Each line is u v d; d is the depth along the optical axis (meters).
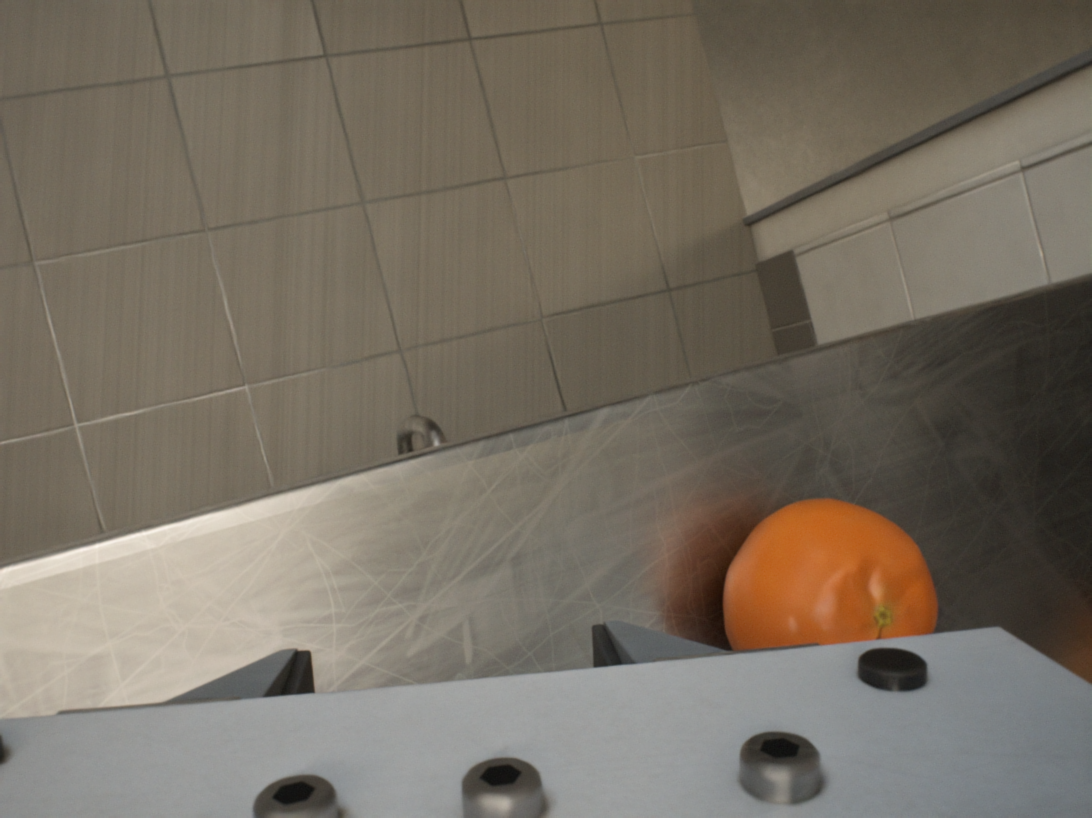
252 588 0.251
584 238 1.308
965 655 0.087
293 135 1.188
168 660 0.243
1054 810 0.061
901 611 0.256
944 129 0.990
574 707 0.081
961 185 0.992
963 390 0.333
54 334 1.085
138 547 0.243
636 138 1.344
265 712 0.083
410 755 0.074
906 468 0.323
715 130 1.387
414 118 1.240
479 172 1.265
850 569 0.254
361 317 1.201
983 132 0.955
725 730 0.075
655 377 1.329
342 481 0.261
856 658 0.088
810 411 0.311
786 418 0.308
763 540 0.271
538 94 1.300
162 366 1.120
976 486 0.332
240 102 1.169
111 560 0.241
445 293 1.239
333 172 1.201
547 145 1.299
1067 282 0.354
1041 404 0.344
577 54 1.323
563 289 1.293
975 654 0.087
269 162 1.176
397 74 1.237
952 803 0.063
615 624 0.140
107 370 1.100
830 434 0.313
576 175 1.310
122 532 0.244
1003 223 0.953
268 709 0.083
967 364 0.334
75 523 1.078
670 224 1.353
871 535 0.261
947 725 0.074
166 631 0.244
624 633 0.134
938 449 0.327
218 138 1.158
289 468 1.160
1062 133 0.869
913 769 0.068
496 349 1.256
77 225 1.099
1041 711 0.075
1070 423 0.348
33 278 1.080
